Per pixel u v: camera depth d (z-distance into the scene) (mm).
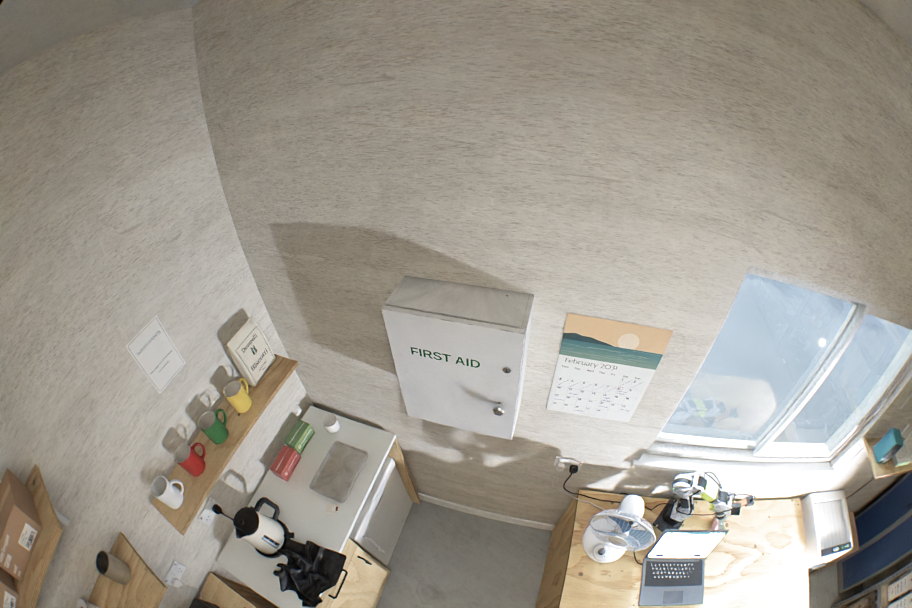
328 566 1007
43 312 366
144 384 727
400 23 543
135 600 381
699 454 1150
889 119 251
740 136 488
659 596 955
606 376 974
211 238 946
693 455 1158
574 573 1116
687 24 398
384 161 758
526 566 1719
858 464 864
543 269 823
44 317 370
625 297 801
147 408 734
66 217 405
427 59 586
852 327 626
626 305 813
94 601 284
